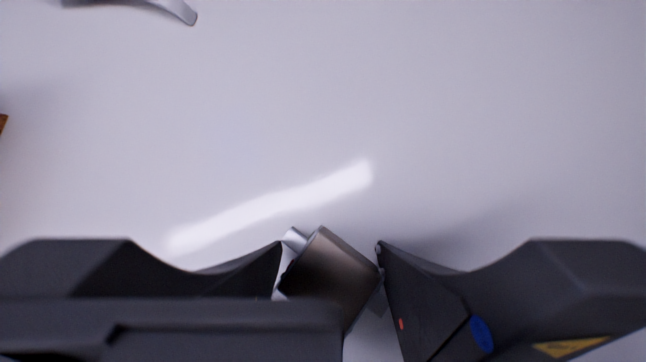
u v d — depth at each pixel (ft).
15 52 0.618
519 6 0.563
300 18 0.588
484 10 0.566
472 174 0.523
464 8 0.569
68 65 0.606
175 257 0.535
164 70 0.591
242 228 0.535
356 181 0.534
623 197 0.502
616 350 0.473
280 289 0.422
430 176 0.527
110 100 0.589
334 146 0.546
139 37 0.605
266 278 0.386
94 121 0.584
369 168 0.536
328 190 0.535
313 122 0.556
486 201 0.515
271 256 0.410
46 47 0.615
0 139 0.591
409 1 0.579
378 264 0.511
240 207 0.541
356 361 0.494
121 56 0.601
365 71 0.564
